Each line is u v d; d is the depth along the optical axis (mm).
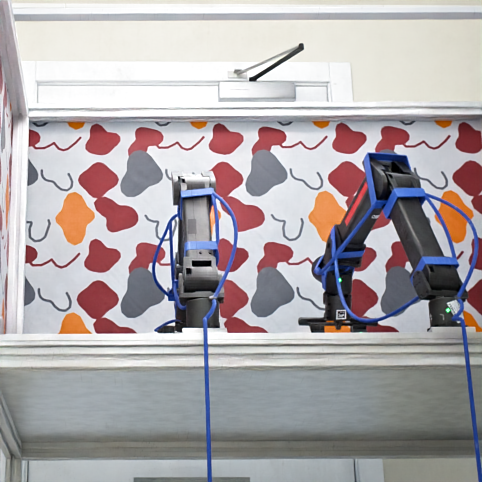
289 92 3900
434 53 4010
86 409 2799
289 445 3131
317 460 3512
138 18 3078
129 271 3354
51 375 2515
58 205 3426
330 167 3471
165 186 3448
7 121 3318
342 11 3060
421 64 3994
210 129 3515
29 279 3345
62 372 2493
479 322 3302
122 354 2314
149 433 3044
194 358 2317
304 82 3954
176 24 4033
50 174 3462
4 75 3242
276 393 2668
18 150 3456
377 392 2665
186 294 2378
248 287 3338
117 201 3431
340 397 2706
